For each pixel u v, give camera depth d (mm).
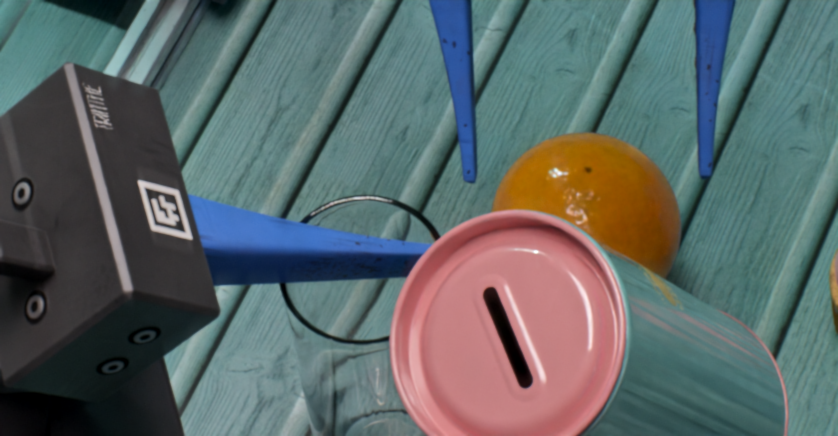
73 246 588
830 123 1054
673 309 755
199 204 723
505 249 738
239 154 1073
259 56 1100
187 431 1005
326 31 1103
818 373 993
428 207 1050
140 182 598
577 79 1078
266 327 1027
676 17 1090
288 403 1007
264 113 1083
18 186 605
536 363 723
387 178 1060
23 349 592
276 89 1089
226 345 1024
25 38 1117
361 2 1110
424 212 1049
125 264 576
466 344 735
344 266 746
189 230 601
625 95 1071
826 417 983
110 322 581
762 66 1072
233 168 1070
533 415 719
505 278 735
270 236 729
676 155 1053
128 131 606
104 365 598
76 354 590
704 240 1030
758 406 807
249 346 1023
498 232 746
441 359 738
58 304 587
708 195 1041
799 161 1046
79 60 1107
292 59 1097
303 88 1088
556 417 718
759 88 1067
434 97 1079
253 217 730
